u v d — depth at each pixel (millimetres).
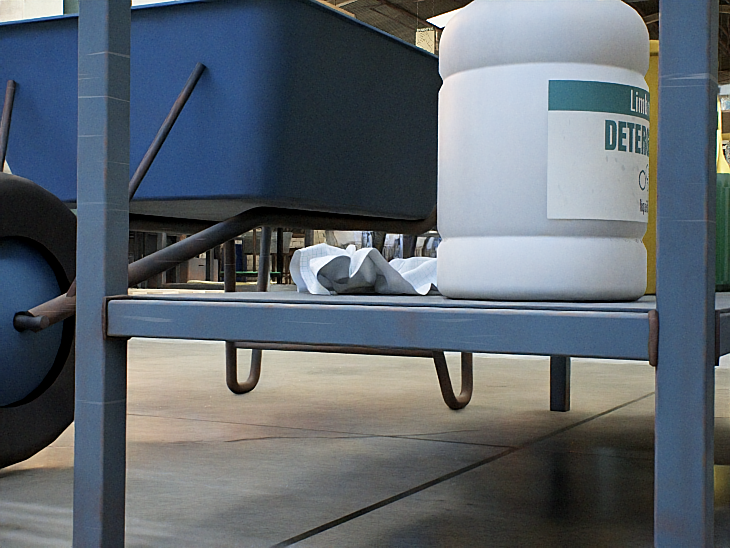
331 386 2310
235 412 1870
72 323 1451
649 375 2649
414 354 1923
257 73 1359
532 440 1591
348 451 1475
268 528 1029
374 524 1050
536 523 1062
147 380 2400
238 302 820
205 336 806
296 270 1042
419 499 1168
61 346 1440
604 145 799
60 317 1284
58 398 1342
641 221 828
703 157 643
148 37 1408
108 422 854
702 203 643
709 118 644
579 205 793
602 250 800
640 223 829
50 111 1517
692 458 644
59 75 1492
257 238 16165
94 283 853
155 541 977
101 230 850
